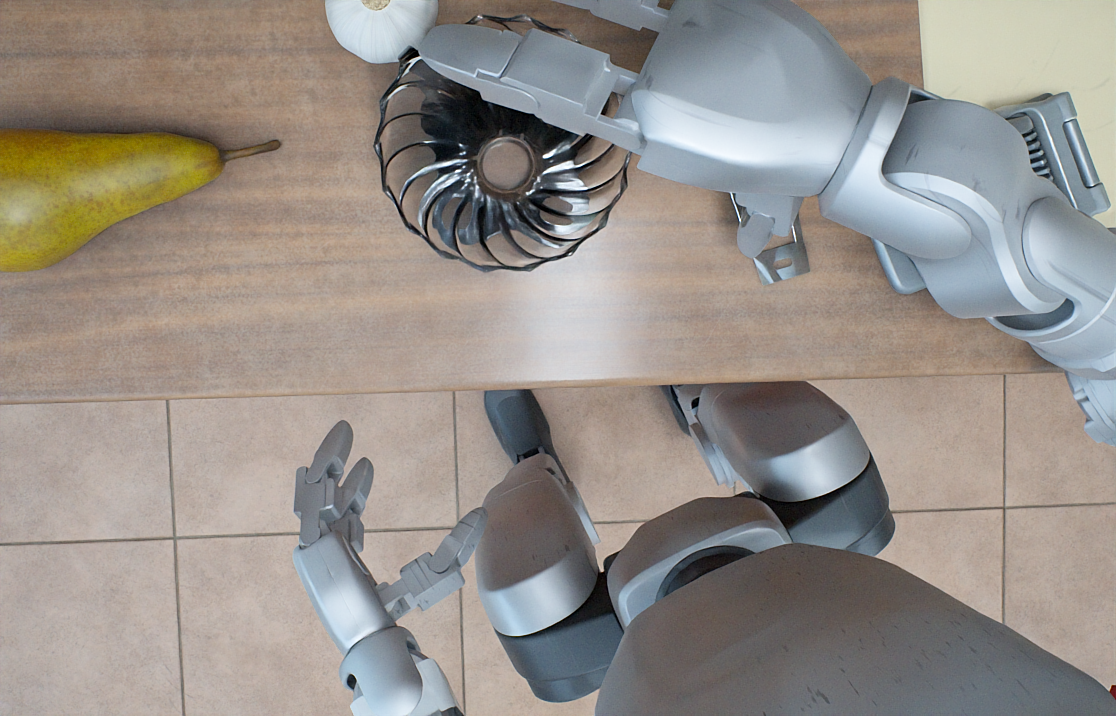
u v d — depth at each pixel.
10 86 0.524
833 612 0.451
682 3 0.392
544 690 0.757
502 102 0.405
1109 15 0.550
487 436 1.435
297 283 0.538
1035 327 0.434
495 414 1.409
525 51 0.391
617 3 0.410
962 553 1.482
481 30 0.406
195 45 0.527
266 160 0.533
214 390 0.540
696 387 1.154
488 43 0.401
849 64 0.389
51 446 1.405
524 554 0.766
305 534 0.674
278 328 0.539
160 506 1.419
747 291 0.551
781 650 0.425
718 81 0.378
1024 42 0.549
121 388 0.537
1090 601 1.497
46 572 1.417
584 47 0.391
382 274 0.540
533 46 0.392
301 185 0.535
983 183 0.367
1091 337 0.424
